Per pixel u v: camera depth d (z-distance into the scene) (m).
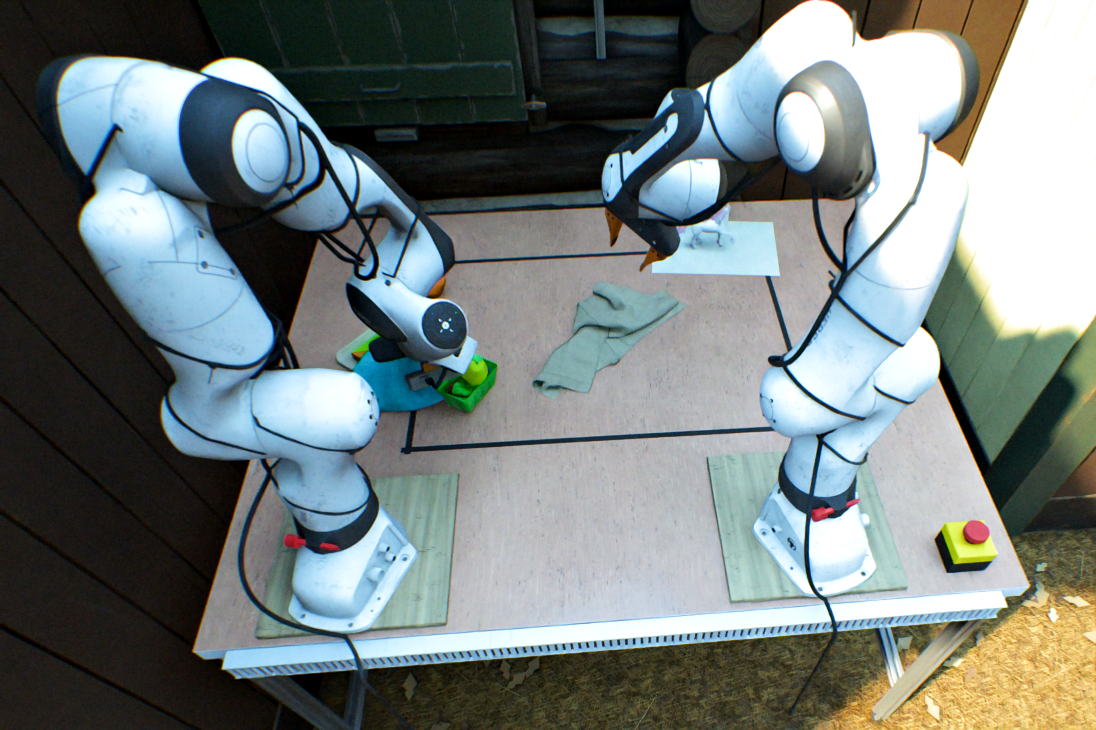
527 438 1.286
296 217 0.778
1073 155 1.585
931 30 0.652
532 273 1.558
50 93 0.585
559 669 1.857
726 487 1.212
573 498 1.211
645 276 1.556
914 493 1.225
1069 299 1.634
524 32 1.552
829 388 0.820
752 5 1.428
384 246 0.985
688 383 1.370
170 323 0.655
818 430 0.868
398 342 1.114
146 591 1.179
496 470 1.244
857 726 1.778
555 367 1.363
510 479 1.233
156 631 1.198
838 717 1.791
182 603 1.274
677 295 1.520
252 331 0.718
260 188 0.622
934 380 0.899
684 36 1.561
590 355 1.399
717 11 1.431
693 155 0.838
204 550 1.354
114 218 0.589
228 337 0.695
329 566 1.011
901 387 0.869
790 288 1.538
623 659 1.875
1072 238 1.608
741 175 1.767
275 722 1.578
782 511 1.086
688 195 0.975
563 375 1.358
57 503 1.002
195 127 0.569
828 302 0.741
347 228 1.649
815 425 0.855
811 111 0.610
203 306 0.658
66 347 1.038
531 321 1.468
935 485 1.235
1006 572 1.136
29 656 0.938
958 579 1.128
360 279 0.951
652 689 1.829
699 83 1.559
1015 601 1.985
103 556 1.085
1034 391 1.795
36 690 0.945
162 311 0.643
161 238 0.605
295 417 0.808
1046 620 1.952
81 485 1.050
